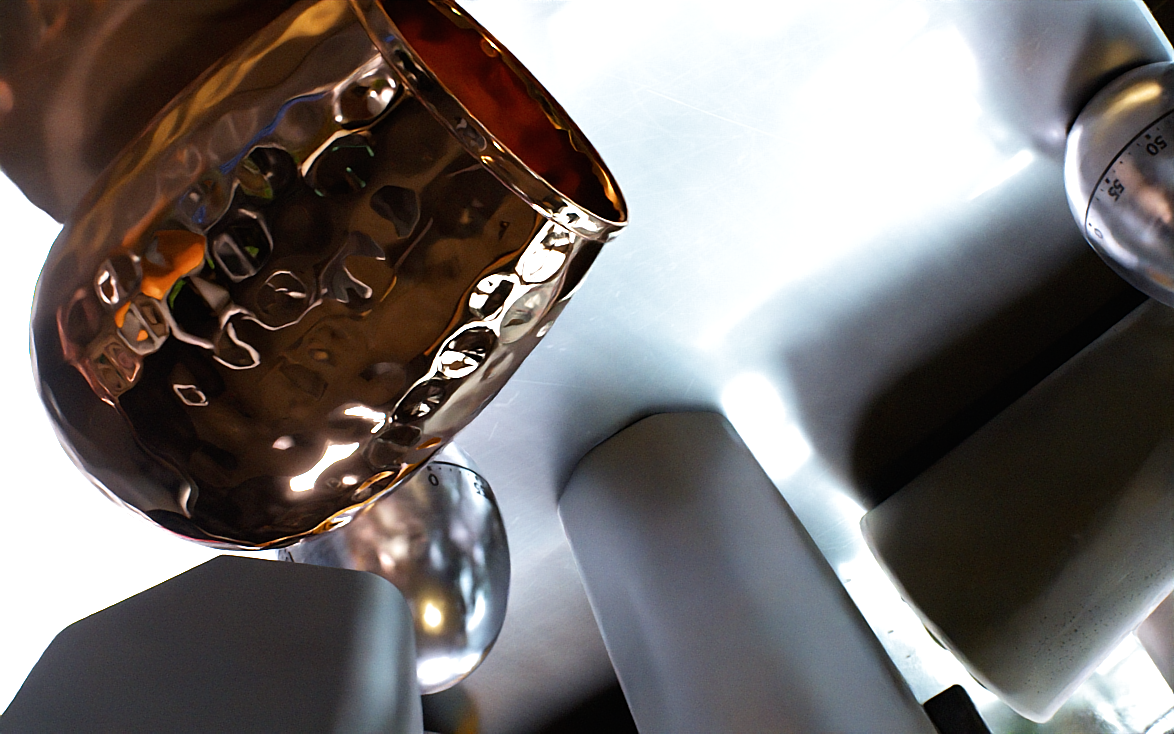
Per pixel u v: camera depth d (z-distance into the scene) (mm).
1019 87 468
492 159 311
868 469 579
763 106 438
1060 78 471
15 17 343
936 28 440
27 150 367
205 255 317
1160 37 475
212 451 327
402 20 371
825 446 559
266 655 121
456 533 433
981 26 446
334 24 320
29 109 360
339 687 115
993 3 441
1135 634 734
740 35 418
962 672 719
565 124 378
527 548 540
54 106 362
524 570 548
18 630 479
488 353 333
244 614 131
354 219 312
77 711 110
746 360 511
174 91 370
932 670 707
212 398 322
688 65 419
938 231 500
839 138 457
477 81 381
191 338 319
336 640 125
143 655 121
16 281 391
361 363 321
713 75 424
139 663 119
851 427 557
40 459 435
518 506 522
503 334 332
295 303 315
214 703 112
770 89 434
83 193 381
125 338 323
